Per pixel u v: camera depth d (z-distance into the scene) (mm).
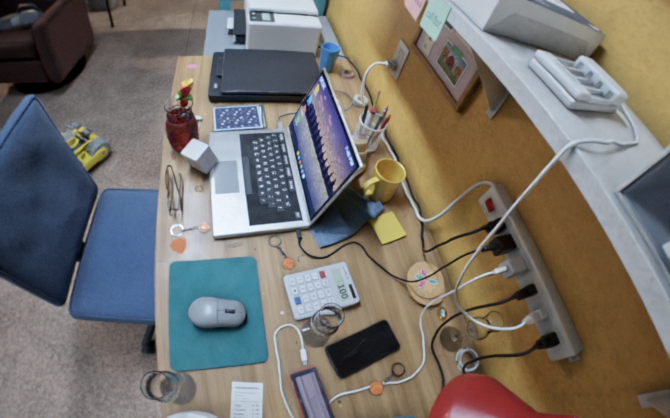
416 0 404
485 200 607
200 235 681
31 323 981
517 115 544
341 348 613
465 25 325
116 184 1450
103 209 915
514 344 576
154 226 930
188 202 718
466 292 721
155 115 1766
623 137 275
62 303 701
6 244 505
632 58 331
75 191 783
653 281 168
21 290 1032
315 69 1067
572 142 223
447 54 693
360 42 1175
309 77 1031
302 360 585
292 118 882
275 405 528
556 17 312
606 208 202
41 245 626
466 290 721
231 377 536
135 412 948
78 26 1594
